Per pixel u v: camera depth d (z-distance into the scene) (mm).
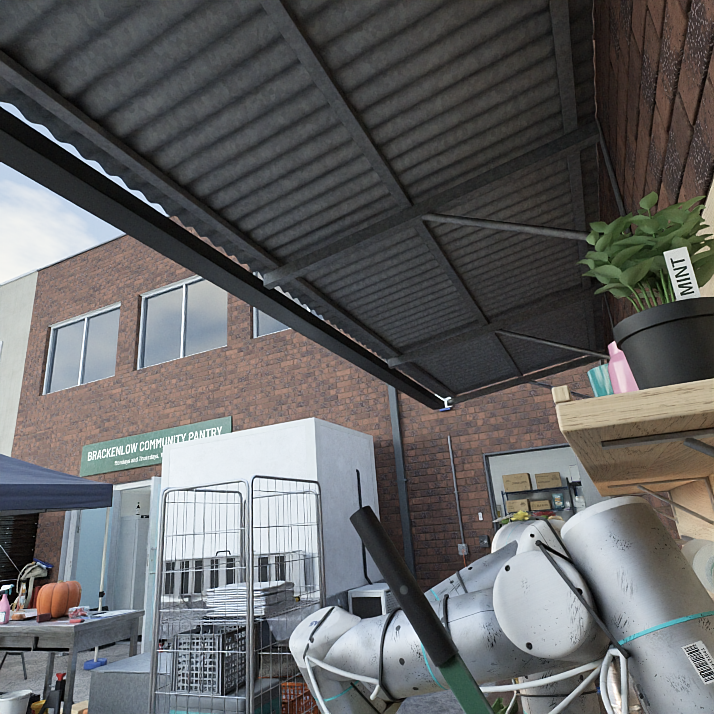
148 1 1088
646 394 344
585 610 491
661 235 476
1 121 1199
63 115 1243
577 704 814
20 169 1321
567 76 1417
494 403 6271
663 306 454
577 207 2021
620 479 944
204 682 2909
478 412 6328
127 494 12185
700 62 650
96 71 1190
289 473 5228
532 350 3659
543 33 1317
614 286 511
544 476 8757
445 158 1682
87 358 10145
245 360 8195
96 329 10265
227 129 1404
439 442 6436
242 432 5626
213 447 5752
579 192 1929
